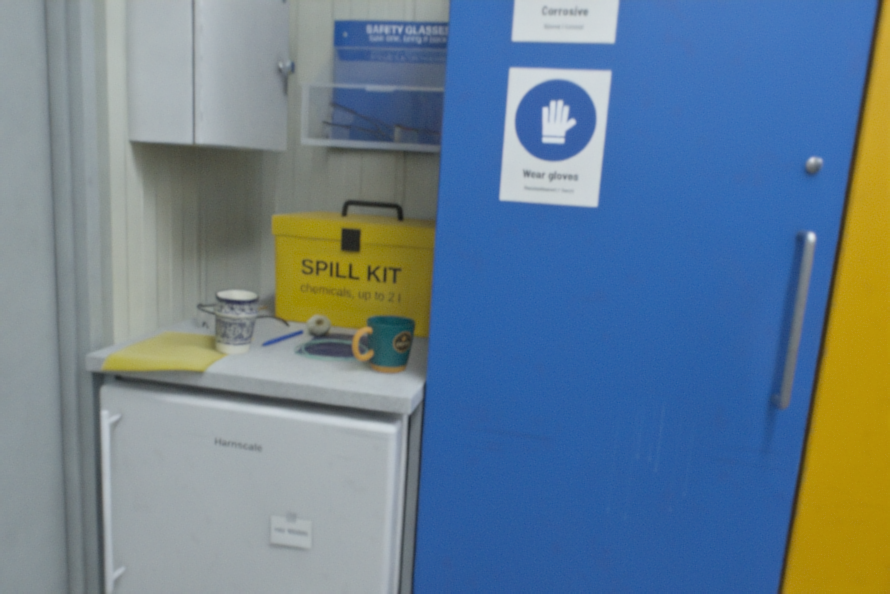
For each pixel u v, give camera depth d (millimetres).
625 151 1023
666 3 977
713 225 1013
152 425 1200
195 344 1313
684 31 978
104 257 1259
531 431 1127
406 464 1204
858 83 942
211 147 1531
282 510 1171
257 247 1808
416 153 1697
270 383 1138
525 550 1164
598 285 1064
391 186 1725
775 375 1029
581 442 1112
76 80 1142
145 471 1219
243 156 1688
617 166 1029
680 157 1007
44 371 1199
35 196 1140
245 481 1178
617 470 1106
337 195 1759
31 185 1130
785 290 1007
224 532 1204
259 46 1404
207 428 1176
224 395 1202
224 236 1637
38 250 1158
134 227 1308
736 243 1010
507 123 1052
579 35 1009
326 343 1377
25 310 1144
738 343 1033
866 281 981
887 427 1008
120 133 1243
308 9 1695
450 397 1148
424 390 1180
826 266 989
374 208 1744
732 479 1069
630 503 1111
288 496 1164
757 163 986
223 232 1631
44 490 1227
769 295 1013
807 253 949
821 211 979
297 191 1781
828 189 972
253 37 1377
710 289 1029
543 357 1102
